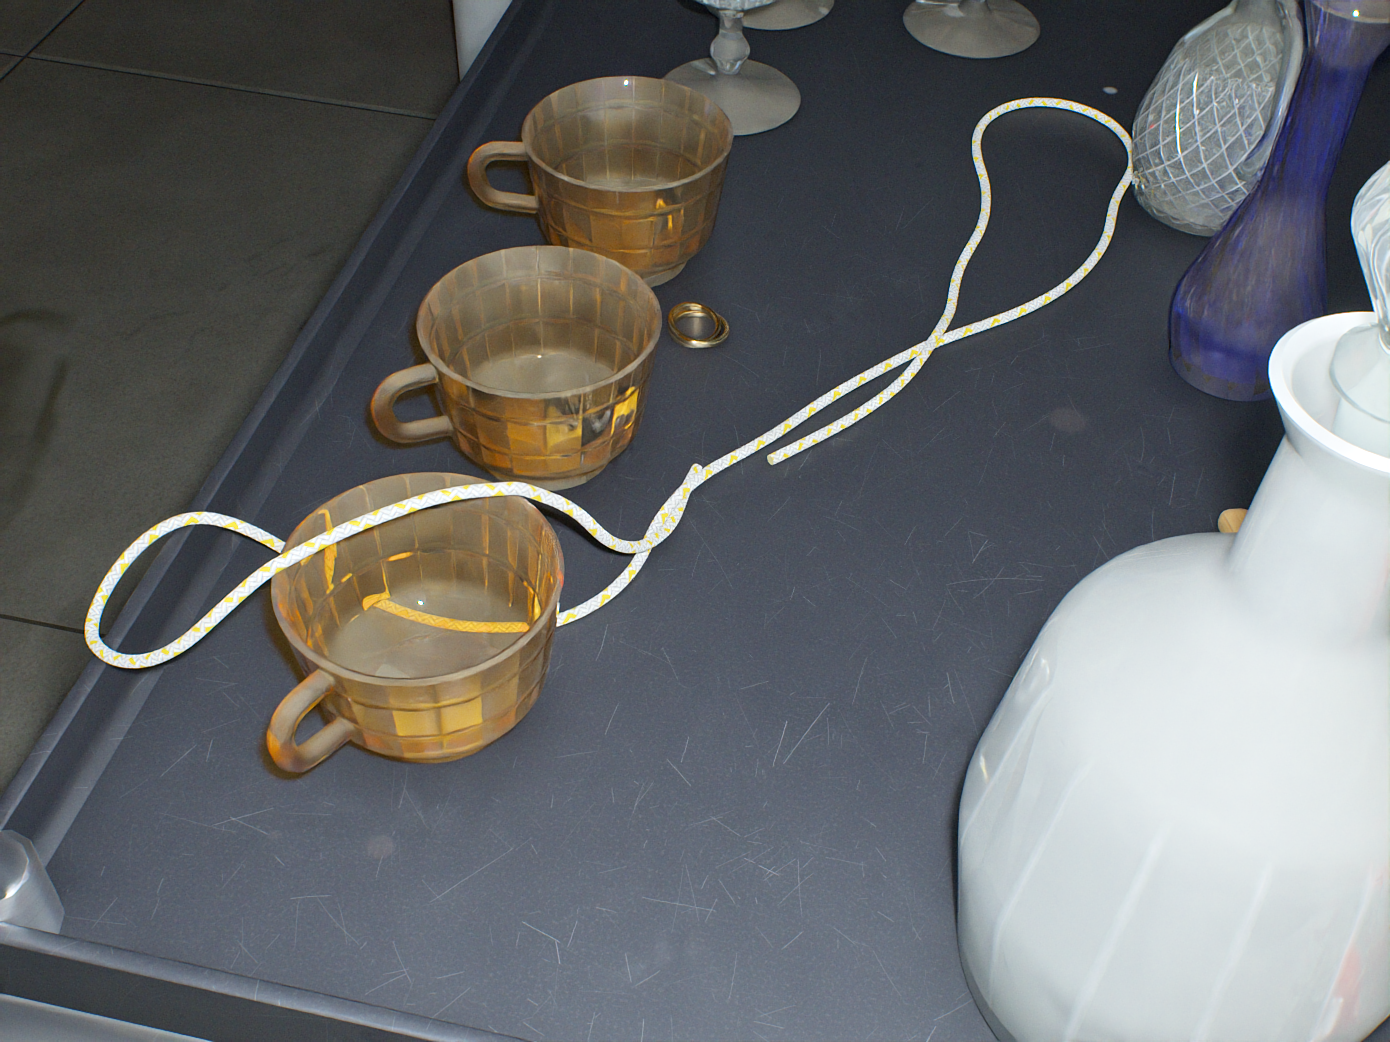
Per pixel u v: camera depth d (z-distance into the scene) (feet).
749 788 1.600
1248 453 1.975
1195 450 1.976
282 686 1.676
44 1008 1.117
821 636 1.745
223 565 1.794
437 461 1.925
